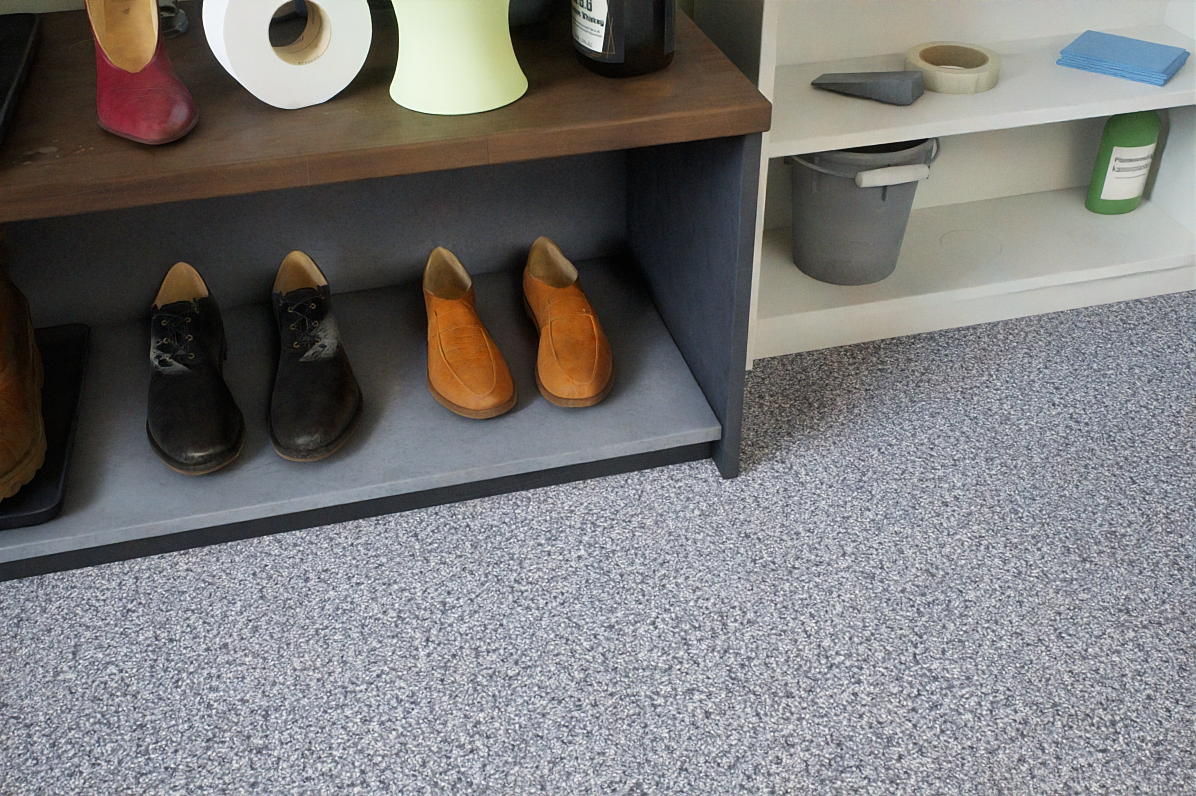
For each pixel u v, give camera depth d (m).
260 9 0.987
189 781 1.006
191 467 1.202
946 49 1.479
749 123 1.051
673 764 1.013
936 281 1.516
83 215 1.378
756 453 1.351
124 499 1.197
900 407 1.418
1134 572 1.191
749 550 1.223
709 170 1.187
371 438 1.272
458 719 1.054
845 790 0.990
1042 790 0.988
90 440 1.275
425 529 1.255
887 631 1.131
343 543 1.239
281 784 1.002
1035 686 1.076
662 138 1.038
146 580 1.200
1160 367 1.477
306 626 1.146
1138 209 1.666
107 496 1.201
